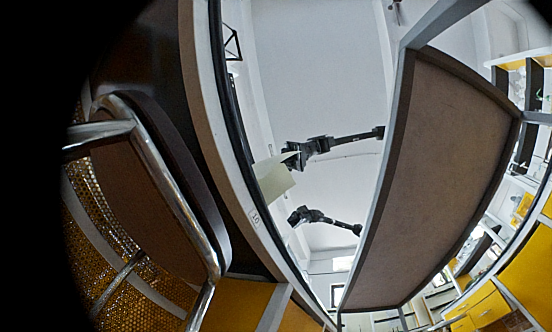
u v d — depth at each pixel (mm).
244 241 325
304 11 1384
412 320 2084
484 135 218
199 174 95
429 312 2118
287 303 336
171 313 178
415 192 297
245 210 231
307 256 4134
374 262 426
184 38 70
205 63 112
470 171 267
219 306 277
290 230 3474
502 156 234
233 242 329
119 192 60
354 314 2653
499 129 203
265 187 339
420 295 2679
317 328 523
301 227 3995
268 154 2503
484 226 931
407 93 177
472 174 271
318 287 3434
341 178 3253
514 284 377
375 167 3121
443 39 1501
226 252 134
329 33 1685
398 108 191
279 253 334
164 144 62
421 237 375
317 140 526
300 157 438
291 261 367
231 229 304
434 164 262
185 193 84
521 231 381
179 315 196
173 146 70
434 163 261
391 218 333
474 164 257
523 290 308
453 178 278
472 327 586
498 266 513
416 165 264
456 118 208
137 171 53
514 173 587
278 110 2461
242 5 945
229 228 302
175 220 78
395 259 424
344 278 3595
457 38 1399
